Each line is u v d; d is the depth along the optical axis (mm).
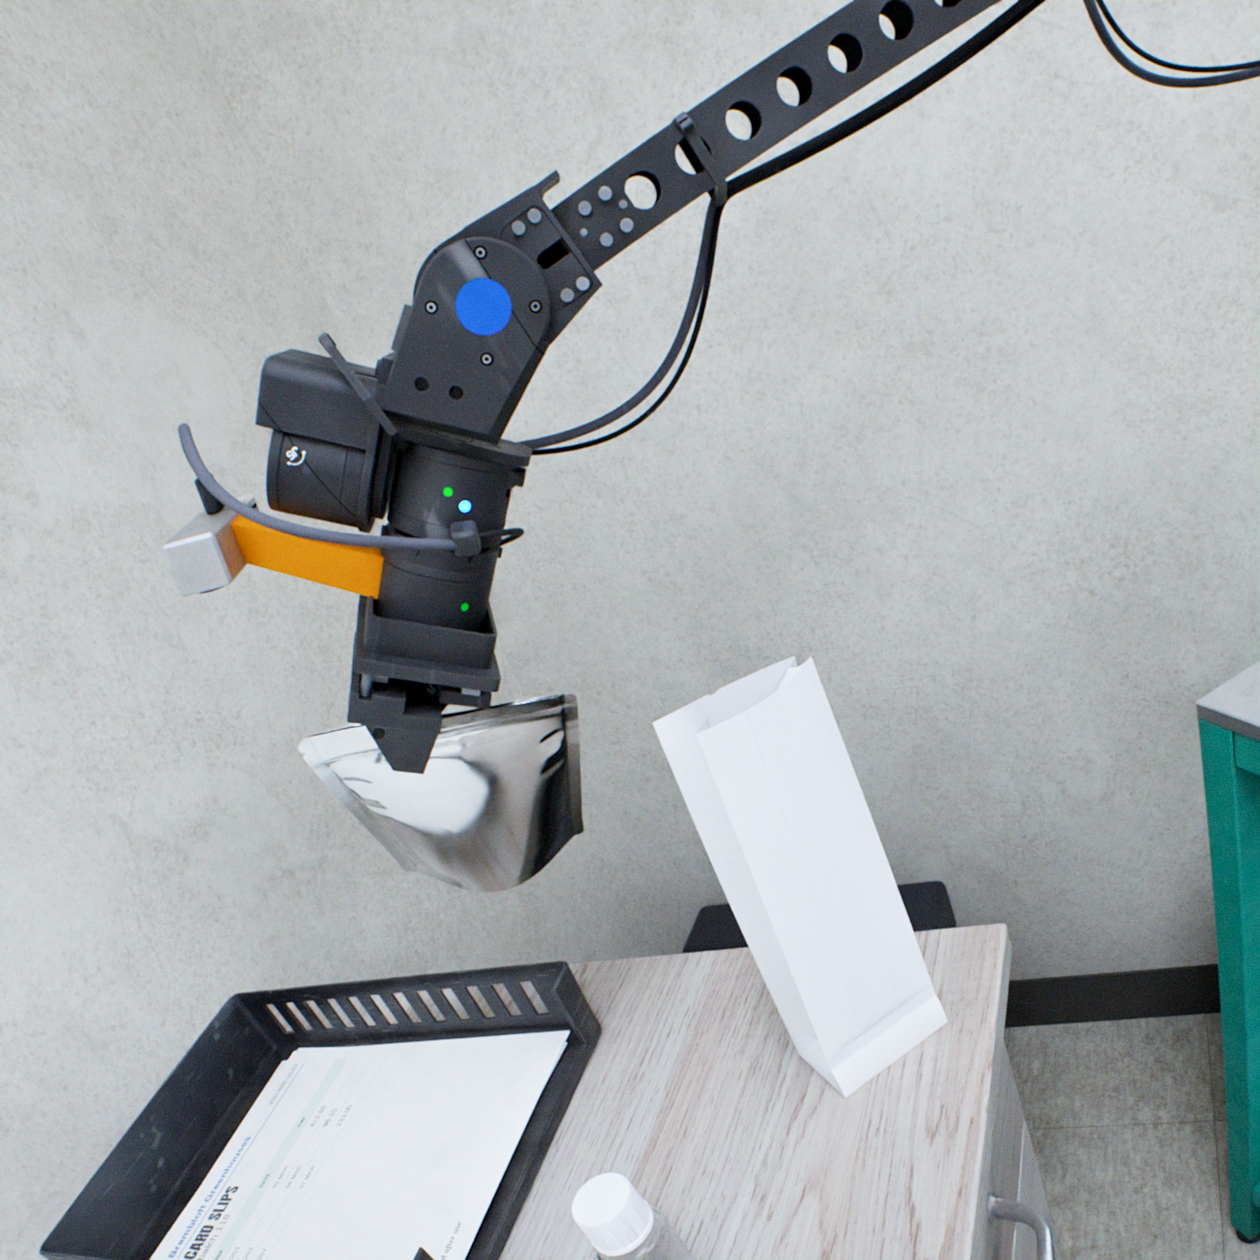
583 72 844
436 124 892
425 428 448
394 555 465
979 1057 600
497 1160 639
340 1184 665
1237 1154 1113
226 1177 708
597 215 405
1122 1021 1559
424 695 503
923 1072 604
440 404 413
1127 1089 1459
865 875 554
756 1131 607
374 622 457
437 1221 613
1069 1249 1293
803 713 501
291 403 408
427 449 437
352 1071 761
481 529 467
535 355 414
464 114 883
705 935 1272
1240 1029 971
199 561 416
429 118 889
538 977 698
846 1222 539
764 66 384
